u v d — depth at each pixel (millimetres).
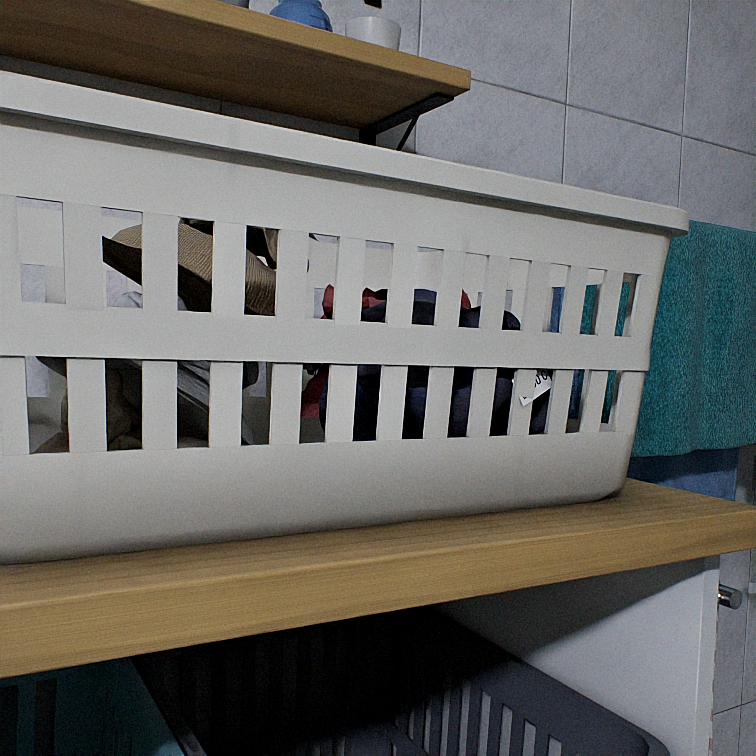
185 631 309
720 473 1125
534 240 436
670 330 928
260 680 859
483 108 985
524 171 1027
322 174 360
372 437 471
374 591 355
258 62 690
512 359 439
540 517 455
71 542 325
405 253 392
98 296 316
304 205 358
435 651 794
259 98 792
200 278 437
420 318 459
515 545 398
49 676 712
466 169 396
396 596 361
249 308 446
